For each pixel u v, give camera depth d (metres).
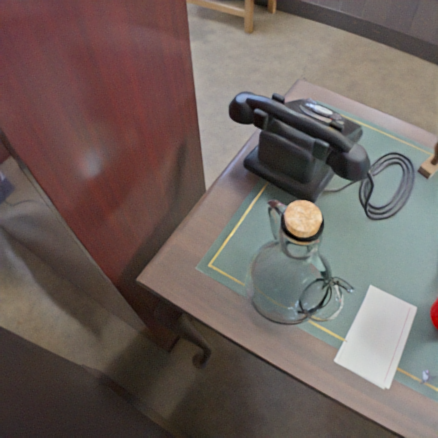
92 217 0.514
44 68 0.330
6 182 0.520
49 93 0.350
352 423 1.043
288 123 0.513
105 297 0.942
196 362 1.145
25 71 0.313
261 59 2.043
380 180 0.602
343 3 2.078
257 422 1.061
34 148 0.367
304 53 2.073
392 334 0.461
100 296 1.010
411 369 0.436
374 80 1.930
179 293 0.507
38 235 0.785
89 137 0.434
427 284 0.499
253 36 2.183
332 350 0.457
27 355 0.513
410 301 0.486
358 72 1.969
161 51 0.474
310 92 0.729
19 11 0.278
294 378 0.455
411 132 0.665
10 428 0.229
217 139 1.700
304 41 2.146
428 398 0.415
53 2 0.302
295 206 0.359
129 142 0.511
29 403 0.311
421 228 0.549
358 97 1.849
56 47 0.330
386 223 0.557
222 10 2.173
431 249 0.529
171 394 1.114
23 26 0.289
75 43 0.348
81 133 0.419
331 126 0.506
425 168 0.592
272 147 0.539
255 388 1.118
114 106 0.447
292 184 0.567
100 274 0.651
